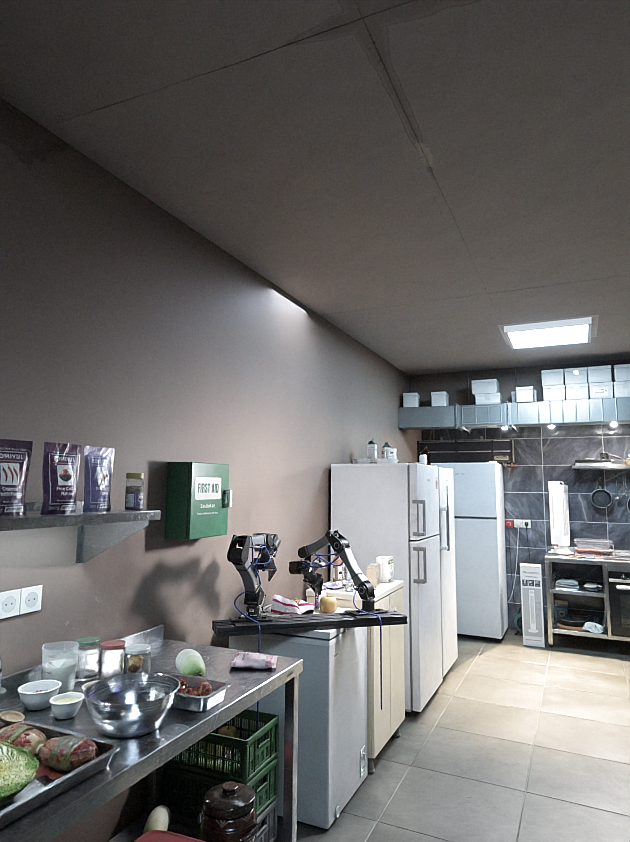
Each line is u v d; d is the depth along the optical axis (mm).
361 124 2093
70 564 2160
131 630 2436
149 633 2479
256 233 2989
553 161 2323
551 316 4374
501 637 5872
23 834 1145
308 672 2761
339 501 4305
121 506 2409
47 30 1695
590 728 3836
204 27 1670
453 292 3855
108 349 2378
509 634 6233
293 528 3842
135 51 1765
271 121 2082
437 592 4502
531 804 2907
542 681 4736
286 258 3309
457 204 2669
